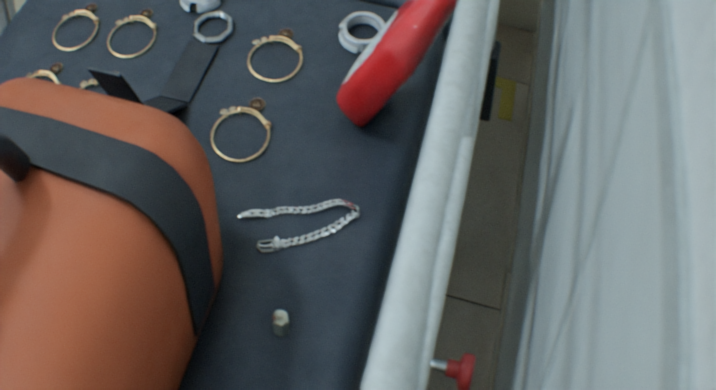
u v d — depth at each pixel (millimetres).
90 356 487
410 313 363
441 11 701
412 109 838
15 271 504
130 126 603
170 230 564
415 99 848
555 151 874
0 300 488
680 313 225
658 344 260
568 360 483
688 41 282
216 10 939
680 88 287
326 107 834
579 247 531
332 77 863
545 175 971
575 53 794
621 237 375
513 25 2012
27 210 539
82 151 573
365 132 811
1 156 512
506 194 1658
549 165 931
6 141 520
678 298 231
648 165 334
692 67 270
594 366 384
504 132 1774
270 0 952
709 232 219
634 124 385
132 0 955
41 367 465
